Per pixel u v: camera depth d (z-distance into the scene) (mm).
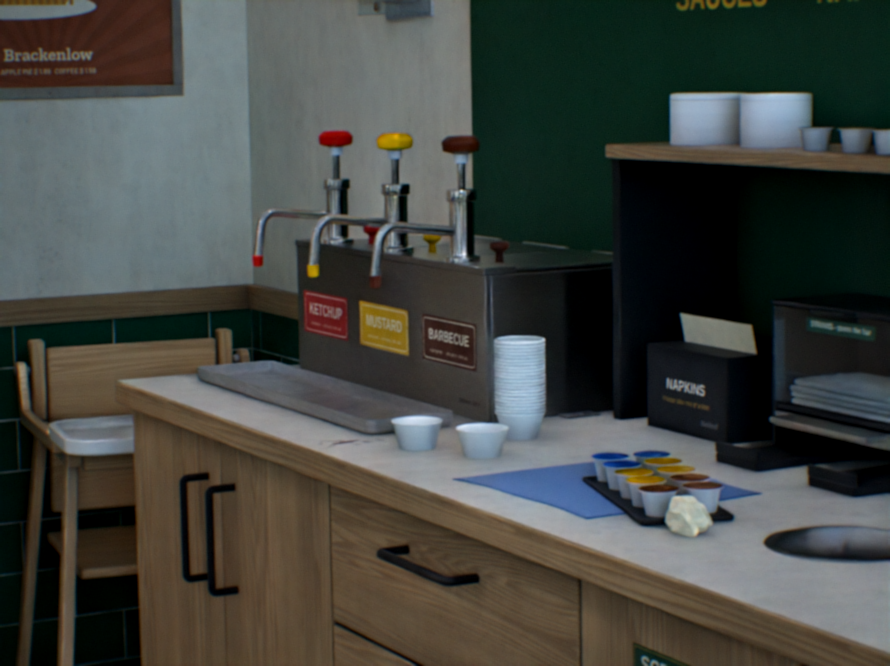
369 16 3738
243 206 4257
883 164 2227
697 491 2119
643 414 2750
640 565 1937
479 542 2240
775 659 1793
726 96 2622
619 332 2721
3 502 4075
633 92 2984
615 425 2697
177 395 3005
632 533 2070
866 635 1685
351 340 3062
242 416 2813
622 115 3013
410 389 2909
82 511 4153
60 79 4047
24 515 4098
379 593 2463
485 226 3385
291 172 4079
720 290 2787
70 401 3889
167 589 3089
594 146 3084
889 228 2522
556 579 2105
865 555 2068
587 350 2786
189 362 3959
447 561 2308
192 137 4190
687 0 2851
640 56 2962
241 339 4276
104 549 3743
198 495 2951
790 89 2670
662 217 2732
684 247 2753
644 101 2961
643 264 2726
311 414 2794
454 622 2304
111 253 4136
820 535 2071
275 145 4137
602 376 2801
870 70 2531
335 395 2963
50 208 4068
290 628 2701
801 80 2649
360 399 2923
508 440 2600
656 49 2926
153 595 3144
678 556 1970
